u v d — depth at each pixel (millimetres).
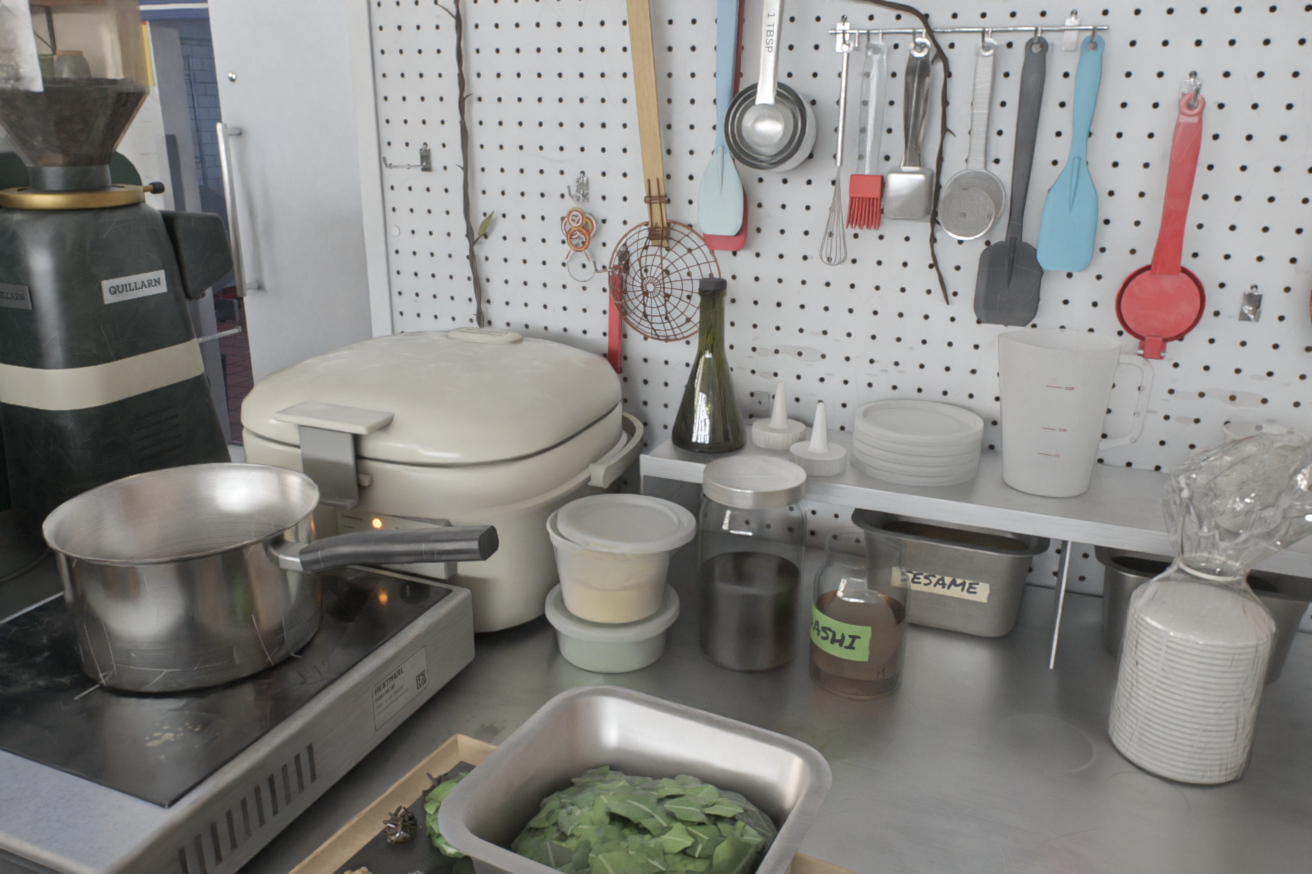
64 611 797
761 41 994
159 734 645
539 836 538
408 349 1025
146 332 1108
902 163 958
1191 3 850
